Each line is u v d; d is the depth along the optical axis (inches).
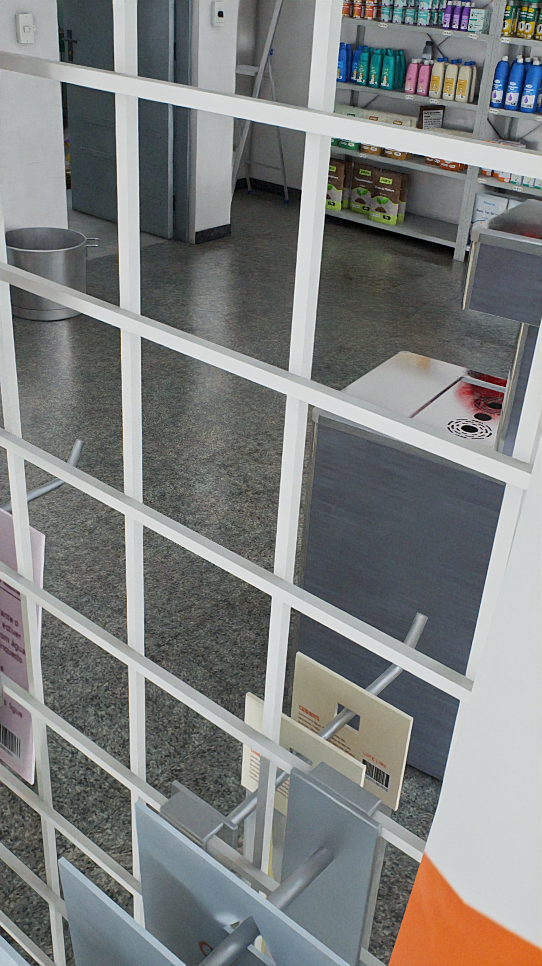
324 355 167.81
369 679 82.79
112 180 229.78
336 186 241.14
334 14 6.14
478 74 221.56
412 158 228.69
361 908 9.02
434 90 214.00
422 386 79.77
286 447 7.78
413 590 76.13
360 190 240.43
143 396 148.52
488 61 203.02
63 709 88.12
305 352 7.32
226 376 157.22
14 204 180.77
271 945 8.20
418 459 70.89
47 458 10.03
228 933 8.67
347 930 9.31
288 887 8.61
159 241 223.56
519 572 4.31
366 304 193.11
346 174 242.26
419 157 230.09
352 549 77.95
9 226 181.70
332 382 157.67
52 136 181.81
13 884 71.77
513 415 67.97
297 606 8.20
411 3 214.42
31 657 12.10
